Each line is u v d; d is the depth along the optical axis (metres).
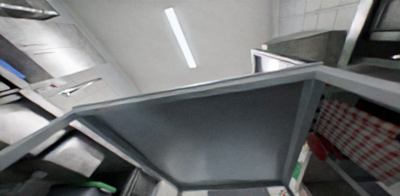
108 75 2.201
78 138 0.964
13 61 1.076
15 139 0.688
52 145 0.882
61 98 1.438
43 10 1.101
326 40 1.270
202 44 2.203
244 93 0.531
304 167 1.336
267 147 0.800
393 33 0.439
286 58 0.573
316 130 0.708
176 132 0.714
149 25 2.030
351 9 1.007
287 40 1.266
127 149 0.785
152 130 0.706
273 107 0.579
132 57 2.374
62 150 0.857
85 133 0.983
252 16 1.930
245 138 0.741
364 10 0.469
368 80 0.303
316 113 0.755
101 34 2.127
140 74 2.601
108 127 0.695
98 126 0.650
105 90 2.041
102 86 2.011
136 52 2.312
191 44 2.206
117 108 0.543
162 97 0.499
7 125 0.677
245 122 0.649
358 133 0.467
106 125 0.684
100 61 1.738
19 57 1.053
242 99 0.552
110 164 1.420
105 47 2.264
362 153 0.485
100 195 1.004
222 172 1.065
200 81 2.685
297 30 1.616
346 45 0.566
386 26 0.453
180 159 0.926
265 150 0.824
